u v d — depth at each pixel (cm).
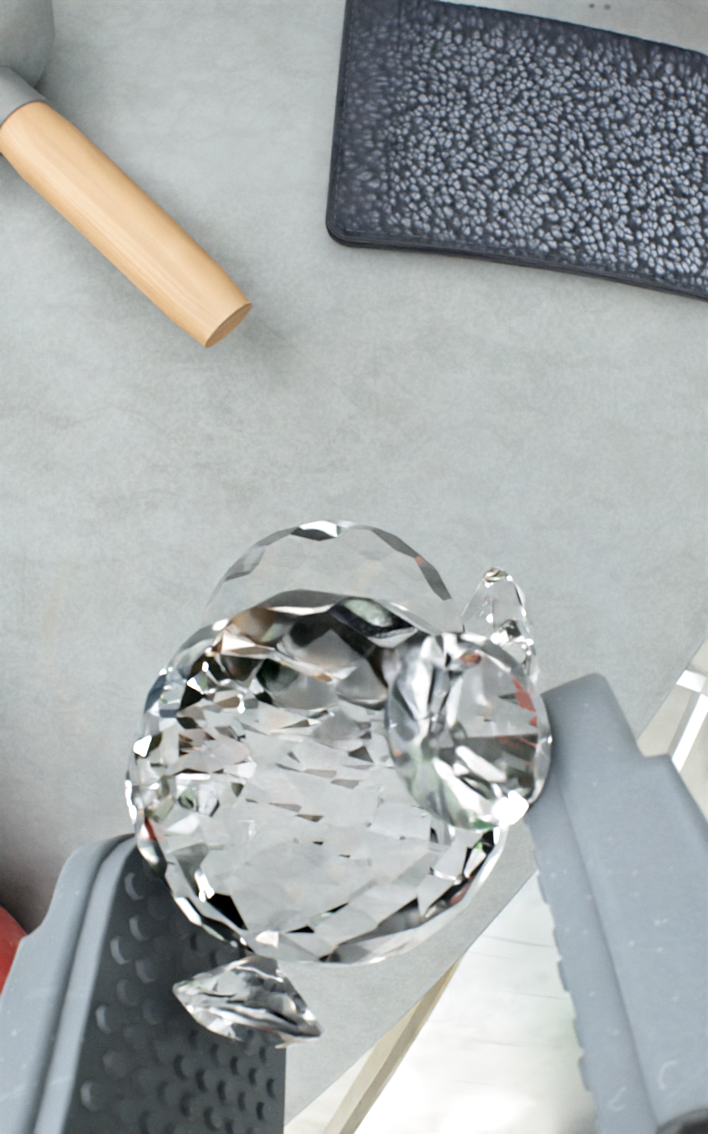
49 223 16.2
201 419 17.2
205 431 17.3
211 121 15.9
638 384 17.3
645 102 14.7
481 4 15.3
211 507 17.6
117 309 16.7
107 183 13.8
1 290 16.5
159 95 15.7
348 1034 20.6
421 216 15.5
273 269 16.6
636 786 5.1
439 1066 30.4
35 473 17.3
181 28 15.3
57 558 17.7
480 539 17.9
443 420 17.4
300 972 20.1
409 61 14.6
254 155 16.1
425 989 20.3
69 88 15.5
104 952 6.2
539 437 17.5
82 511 17.5
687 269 15.7
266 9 15.2
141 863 7.5
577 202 15.3
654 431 17.5
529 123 14.9
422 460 17.5
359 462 17.5
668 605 18.3
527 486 17.7
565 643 18.4
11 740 18.6
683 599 18.3
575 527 17.9
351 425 17.3
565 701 6.3
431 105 14.8
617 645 18.5
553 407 17.4
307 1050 20.8
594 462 17.6
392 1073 30.5
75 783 18.8
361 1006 20.4
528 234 15.6
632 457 17.6
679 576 18.2
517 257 15.8
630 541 18.0
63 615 18.0
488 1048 30.3
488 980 29.4
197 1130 5.9
